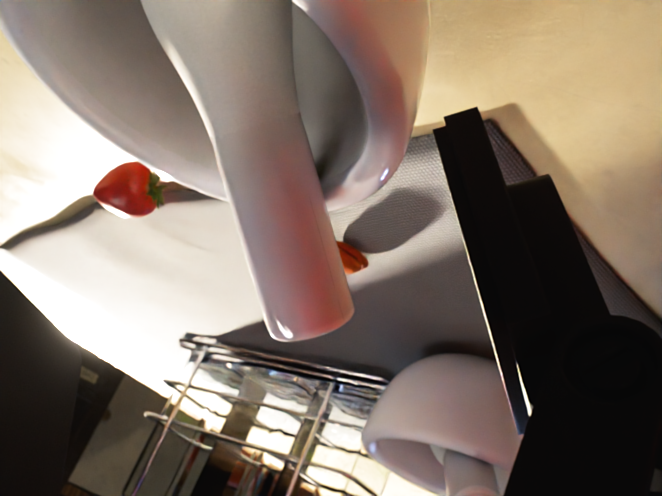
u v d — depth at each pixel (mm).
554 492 72
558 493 71
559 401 77
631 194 216
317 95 193
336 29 128
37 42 175
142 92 199
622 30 169
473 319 326
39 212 431
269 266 169
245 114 160
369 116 146
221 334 494
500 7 177
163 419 499
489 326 86
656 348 78
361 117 177
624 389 77
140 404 2260
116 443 2199
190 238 370
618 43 173
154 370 679
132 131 197
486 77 199
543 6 172
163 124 201
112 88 194
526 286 85
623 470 71
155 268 430
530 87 196
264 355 481
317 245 169
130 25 193
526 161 222
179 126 202
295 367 471
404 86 140
